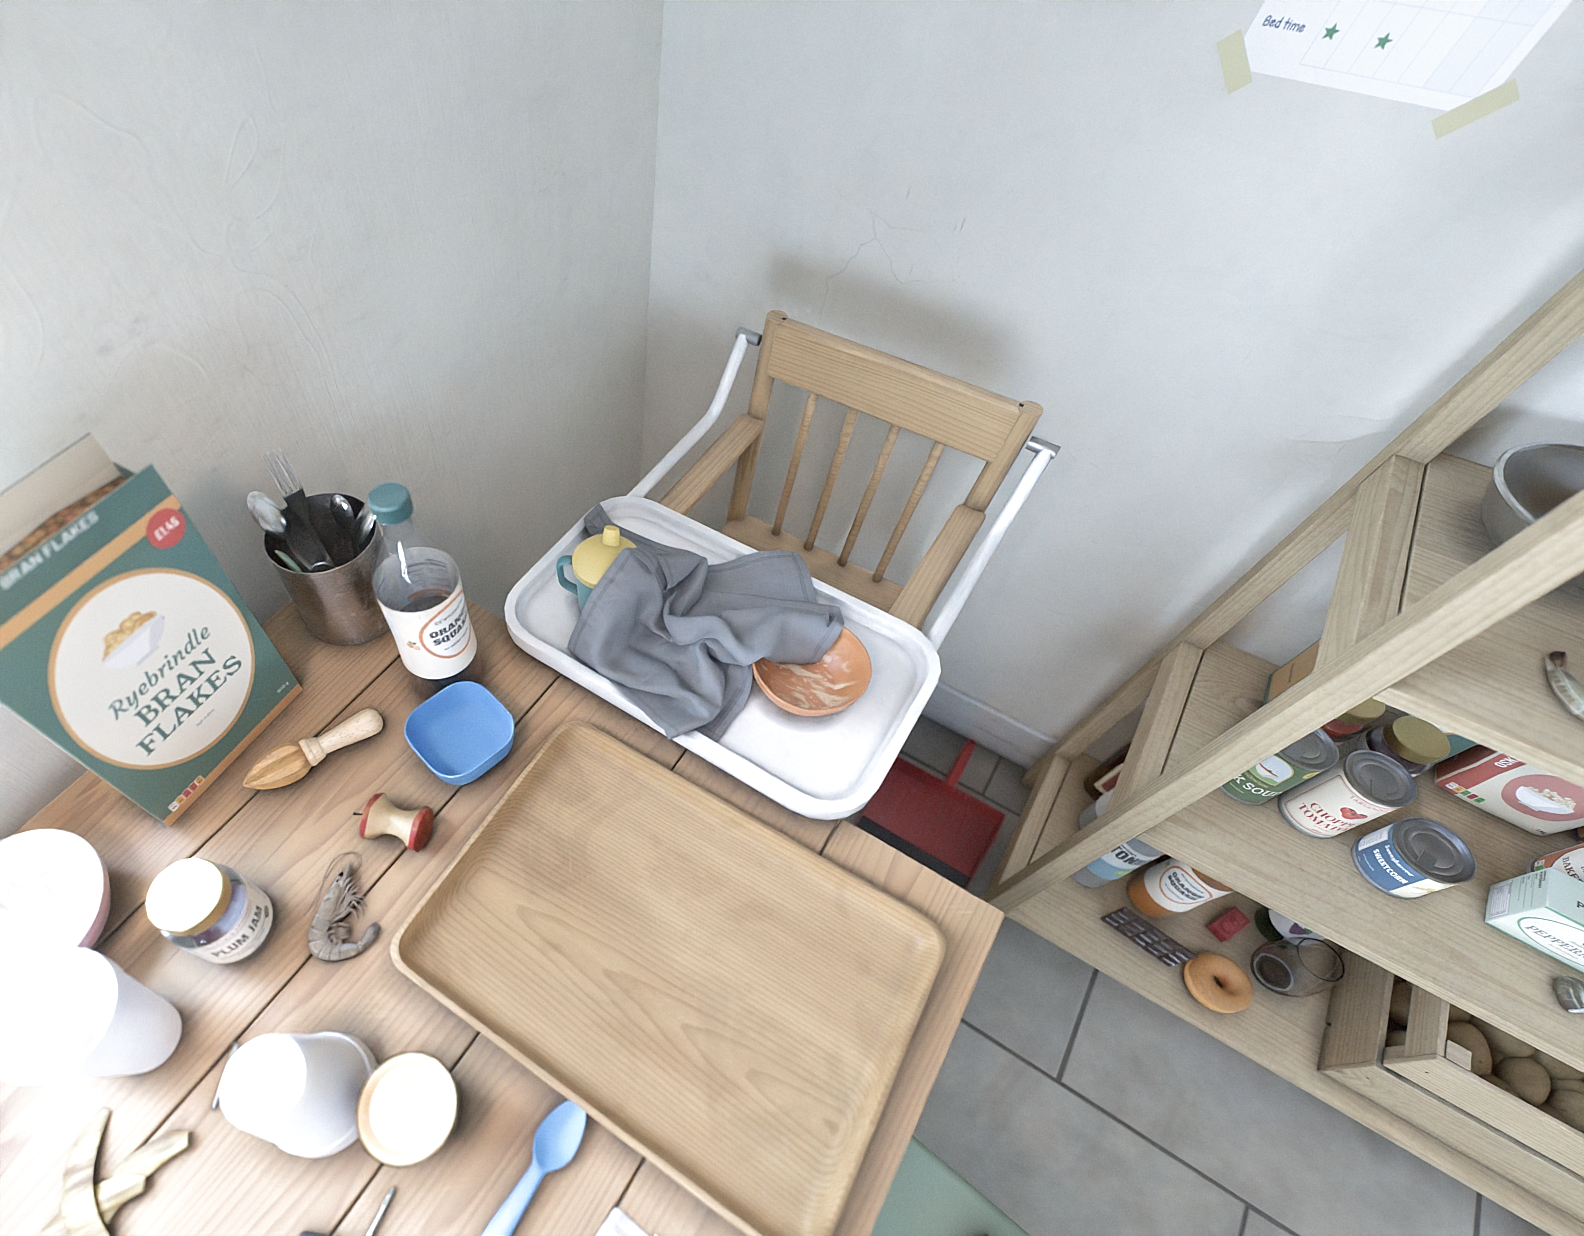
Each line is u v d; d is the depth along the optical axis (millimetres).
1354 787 893
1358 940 899
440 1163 593
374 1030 645
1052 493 1152
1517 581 560
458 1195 581
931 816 1539
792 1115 603
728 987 655
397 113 753
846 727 779
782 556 883
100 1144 602
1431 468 819
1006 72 839
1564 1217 1059
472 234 915
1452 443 839
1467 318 765
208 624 674
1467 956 887
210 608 668
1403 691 666
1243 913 1292
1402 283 774
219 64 603
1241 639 1140
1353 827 938
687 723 754
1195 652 1127
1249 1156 1221
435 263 890
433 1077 557
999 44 826
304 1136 537
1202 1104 1261
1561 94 640
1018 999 1353
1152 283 896
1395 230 751
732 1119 602
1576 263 699
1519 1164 1040
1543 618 708
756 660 763
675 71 1041
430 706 780
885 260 1055
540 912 692
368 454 955
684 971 663
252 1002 659
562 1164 585
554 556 891
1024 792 1571
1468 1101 1012
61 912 696
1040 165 879
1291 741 759
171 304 665
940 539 939
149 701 655
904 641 835
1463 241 730
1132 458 1048
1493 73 652
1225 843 966
